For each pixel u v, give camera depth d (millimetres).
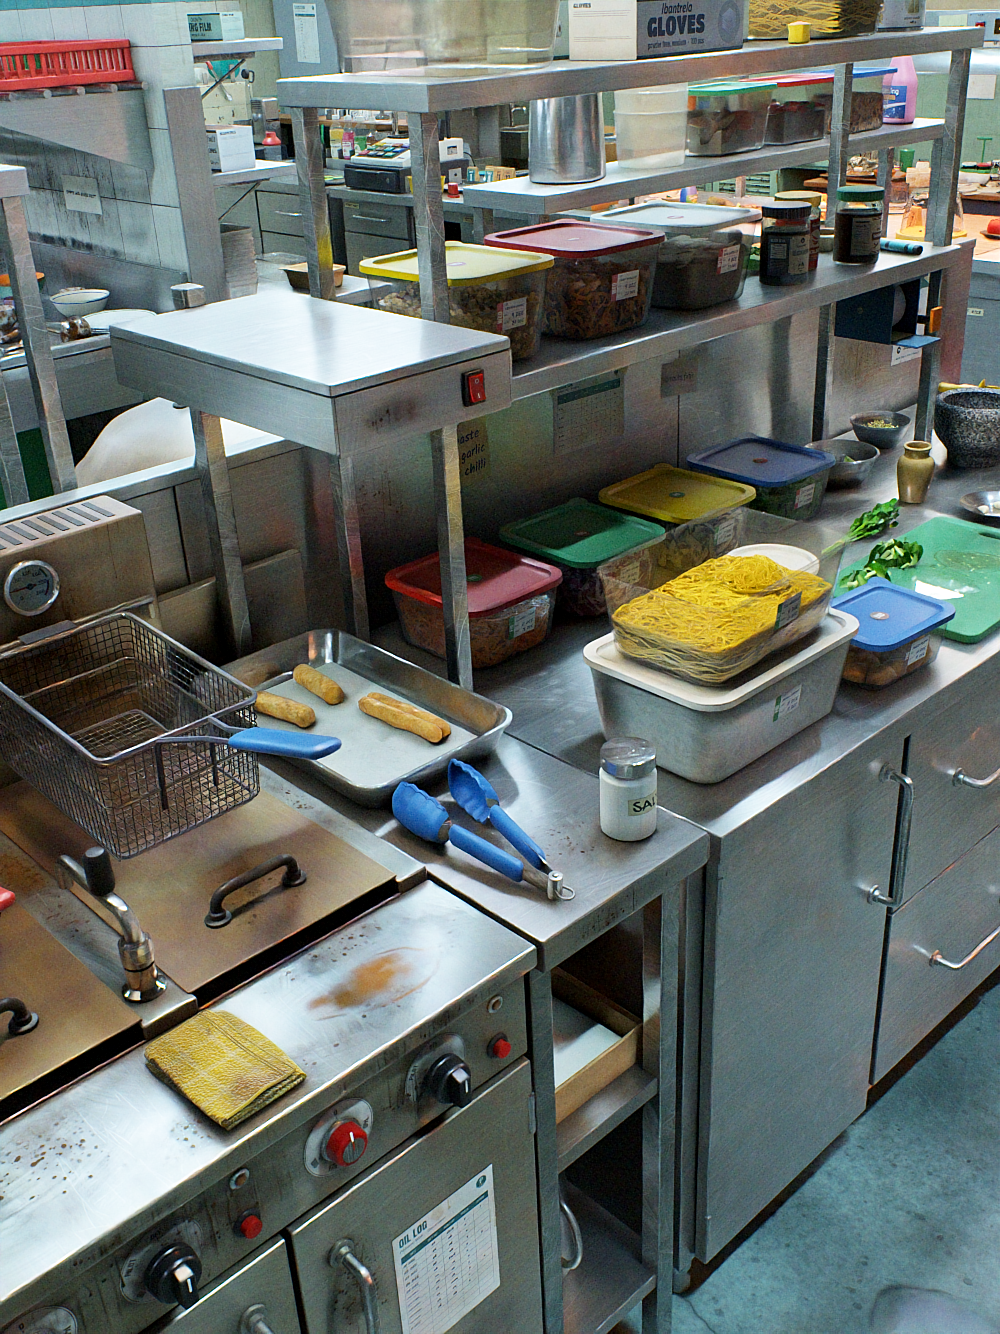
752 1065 1759
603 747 1398
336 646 1804
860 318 2256
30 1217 1004
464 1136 1295
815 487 2287
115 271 3955
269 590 1808
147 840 1351
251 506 1785
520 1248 1431
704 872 1565
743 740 1569
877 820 1800
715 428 2449
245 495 1773
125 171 3762
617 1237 1780
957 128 2193
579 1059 1584
